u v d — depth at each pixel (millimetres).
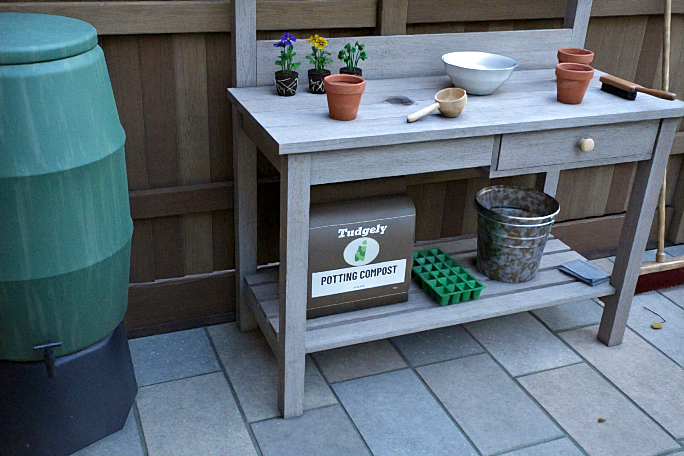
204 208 2479
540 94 2311
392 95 2227
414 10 2460
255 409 2247
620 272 2524
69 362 1965
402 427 2206
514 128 2049
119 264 1945
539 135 2127
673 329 2758
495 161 2110
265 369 2425
